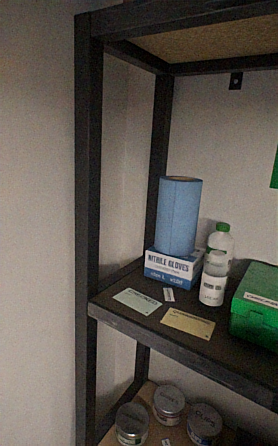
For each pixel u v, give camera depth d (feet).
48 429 2.852
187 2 1.236
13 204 1.993
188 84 2.468
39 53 1.926
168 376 3.290
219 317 1.924
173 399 2.924
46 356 2.606
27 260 2.197
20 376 2.383
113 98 2.663
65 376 2.912
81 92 1.672
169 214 2.210
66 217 2.459
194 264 2.216
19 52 1.807
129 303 2.019
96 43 1.610
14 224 2.033
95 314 2.016
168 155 2.715
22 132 1.939
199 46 1.856
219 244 2.122
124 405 2.825
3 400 2.279
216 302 1.955
